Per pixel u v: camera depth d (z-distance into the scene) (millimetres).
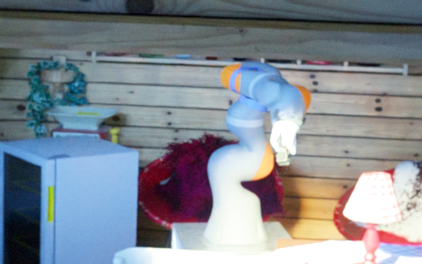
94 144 4917
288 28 770
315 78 5494
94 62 5617
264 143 3937
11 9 809
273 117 3418
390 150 5516
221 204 3961
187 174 5393
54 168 4554
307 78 5499
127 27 782
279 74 3853
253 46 774
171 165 5409
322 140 5548
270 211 5016
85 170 4645
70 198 4626
